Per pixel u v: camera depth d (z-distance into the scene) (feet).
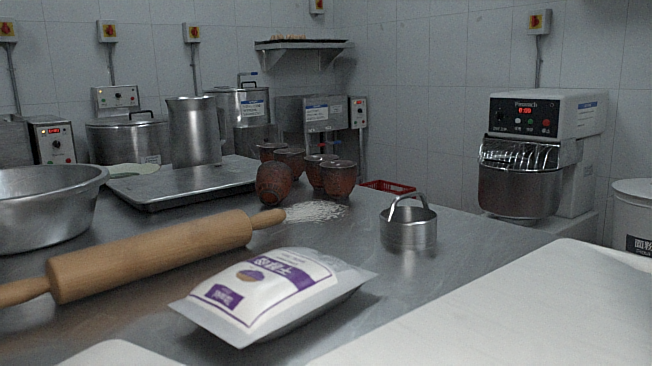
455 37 10.062
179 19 10.370
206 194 3.173
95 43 9.430
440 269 2.035
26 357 1.498
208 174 3.559
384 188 11.700
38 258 2.305
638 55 7.528
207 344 1.537
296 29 12.250
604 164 8.201
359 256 2.201
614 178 8.115
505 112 7.666
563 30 8.344
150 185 3.276
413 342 1.394
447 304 1.606
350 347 1.380
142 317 1.719
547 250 2.028
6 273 2.142
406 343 1.390
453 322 1.494
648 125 7.588
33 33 8.767
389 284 1.912
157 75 10.277
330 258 1.780
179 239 2.077
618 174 8.055
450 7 10.030
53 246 2.459
